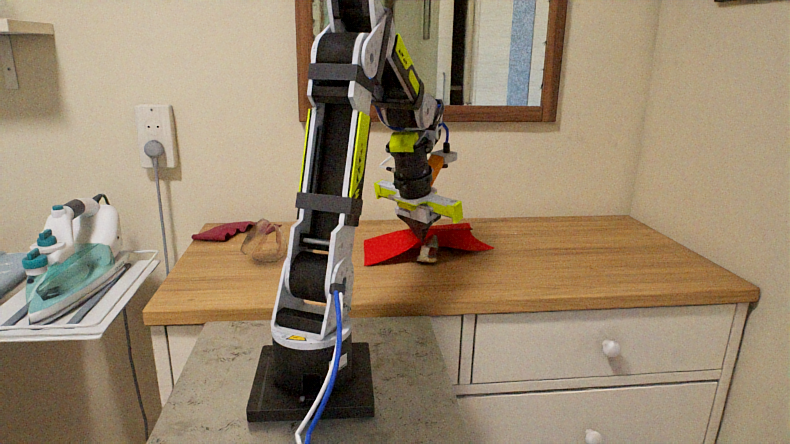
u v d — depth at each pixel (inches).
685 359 38.33
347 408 23.66
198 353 28.79
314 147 25.51
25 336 32.32
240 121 46.69
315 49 24.57
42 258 32.99
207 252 41.77
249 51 45.02
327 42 24.42
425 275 38.00
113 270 40.06
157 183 45.72
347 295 25.50
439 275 38.03
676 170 45.92
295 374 24.14
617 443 40.05
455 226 42.96
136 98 45.20
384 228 48.04
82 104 44.88
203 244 43.49
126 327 47.86
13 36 42.73
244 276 37.42
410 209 36.70
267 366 26.64
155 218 48.50
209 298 34.01
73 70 44.00
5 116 44.50
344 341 24.57
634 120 50.41
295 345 23.67
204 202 48.53
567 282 37.11
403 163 35.33
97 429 54.50
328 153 26.28
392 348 29.58
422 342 30.23
